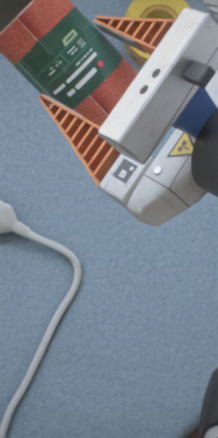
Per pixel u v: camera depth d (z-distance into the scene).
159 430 1.055
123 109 0.690
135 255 1.080
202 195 0.748
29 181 1.091
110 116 0.696
